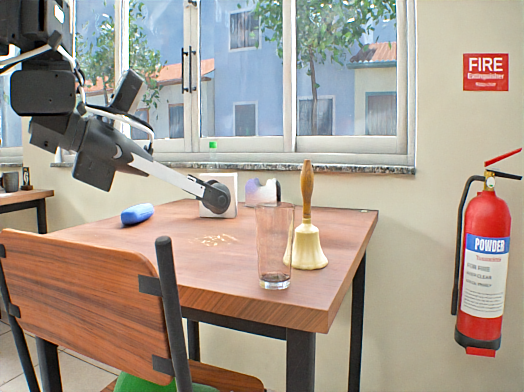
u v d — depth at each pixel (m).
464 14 1.092
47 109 0.366
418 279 1.237
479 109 1.105
